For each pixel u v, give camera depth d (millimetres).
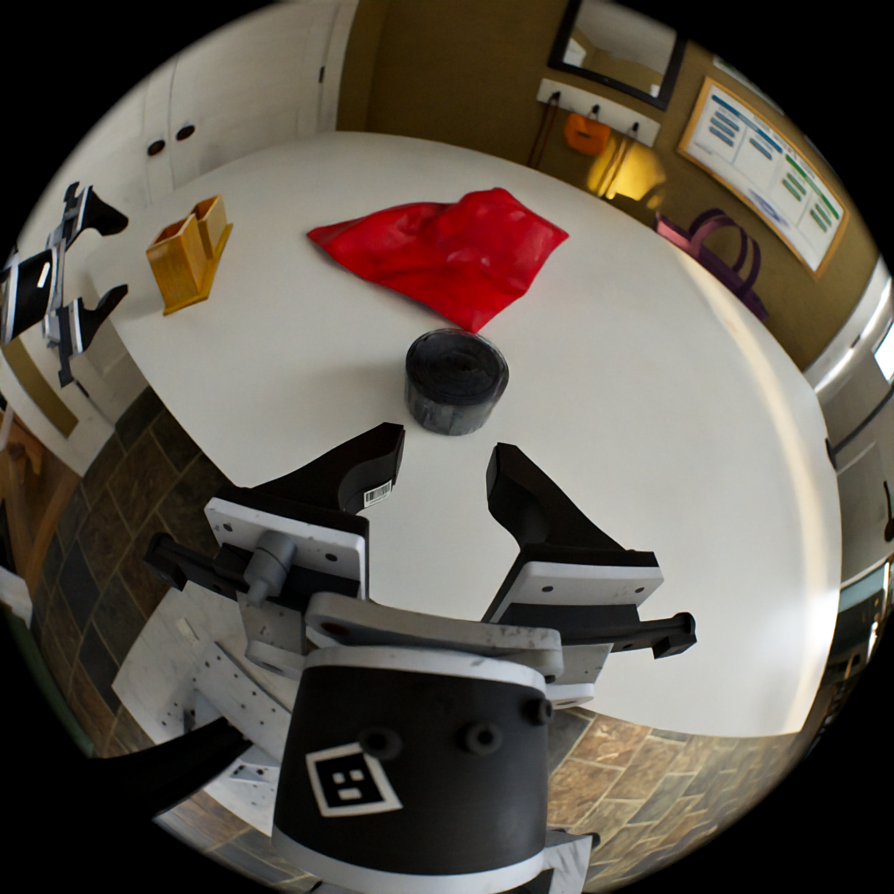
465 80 655
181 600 349
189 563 71
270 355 221
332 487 98
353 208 349
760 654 156
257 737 271
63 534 599
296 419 201
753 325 476
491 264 289
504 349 256
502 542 186
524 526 119
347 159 482
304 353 226
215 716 256
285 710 307
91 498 724
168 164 443
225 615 360
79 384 602
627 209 826
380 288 270
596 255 386
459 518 189
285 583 71
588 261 369
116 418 869
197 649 321
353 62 582
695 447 249
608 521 202
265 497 76
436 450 206
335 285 266
